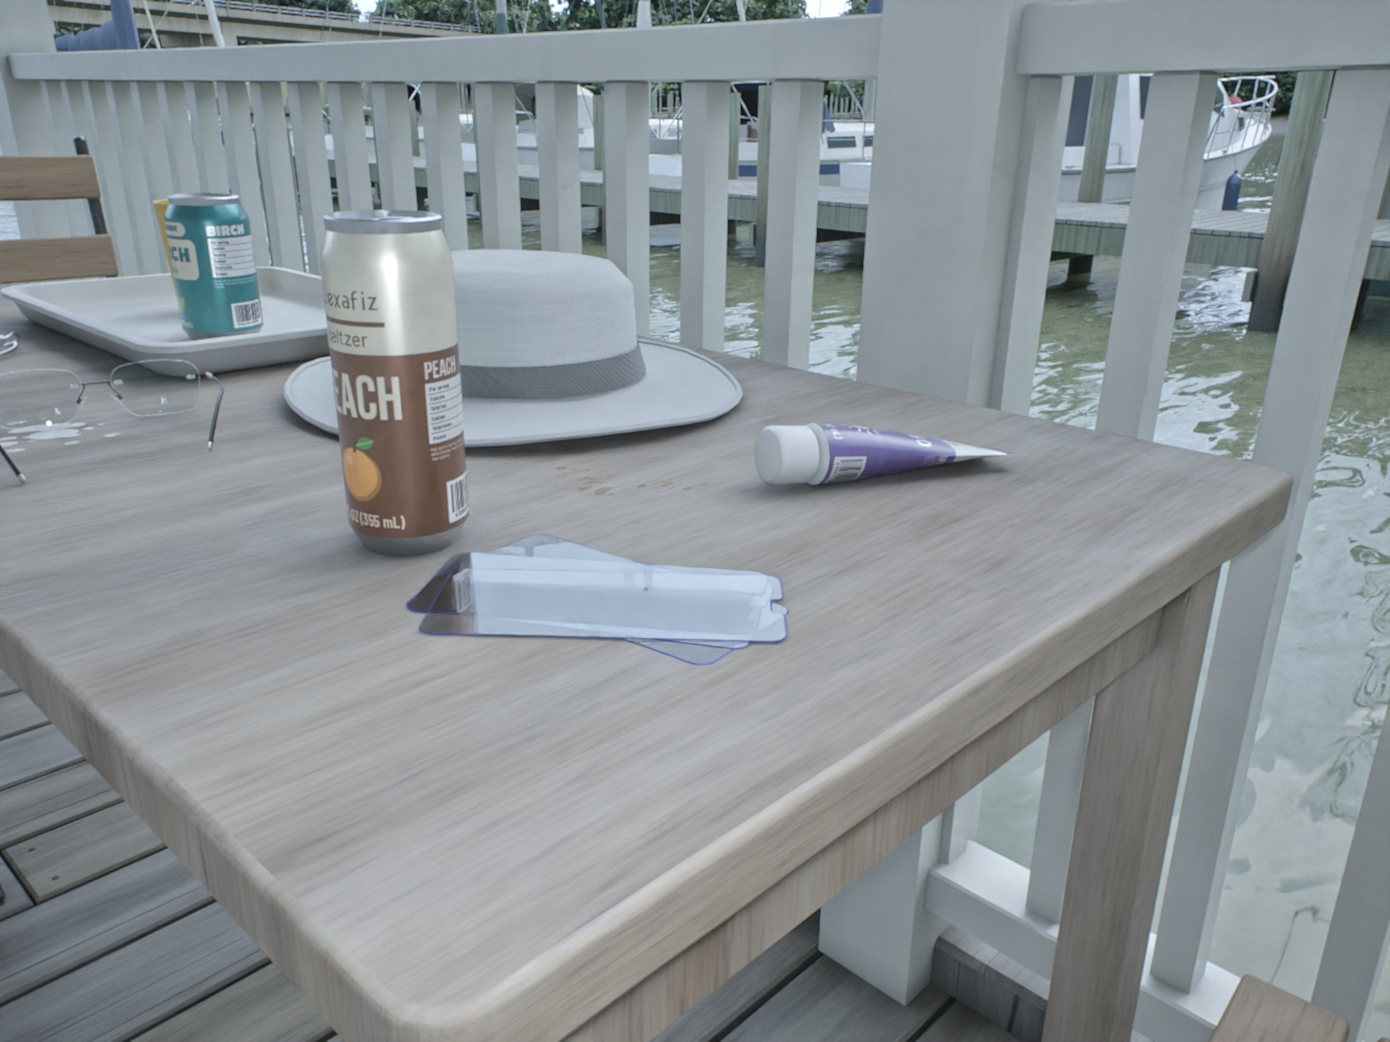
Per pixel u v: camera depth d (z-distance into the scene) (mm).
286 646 436
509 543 541
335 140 1671
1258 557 868
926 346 982
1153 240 864
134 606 469
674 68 1135
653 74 1157
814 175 1107
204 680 410
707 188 1177
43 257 1593
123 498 595
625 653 433
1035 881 1096
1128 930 750
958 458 646
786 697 402
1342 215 772
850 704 398
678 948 317
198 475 634
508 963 277
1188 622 669
